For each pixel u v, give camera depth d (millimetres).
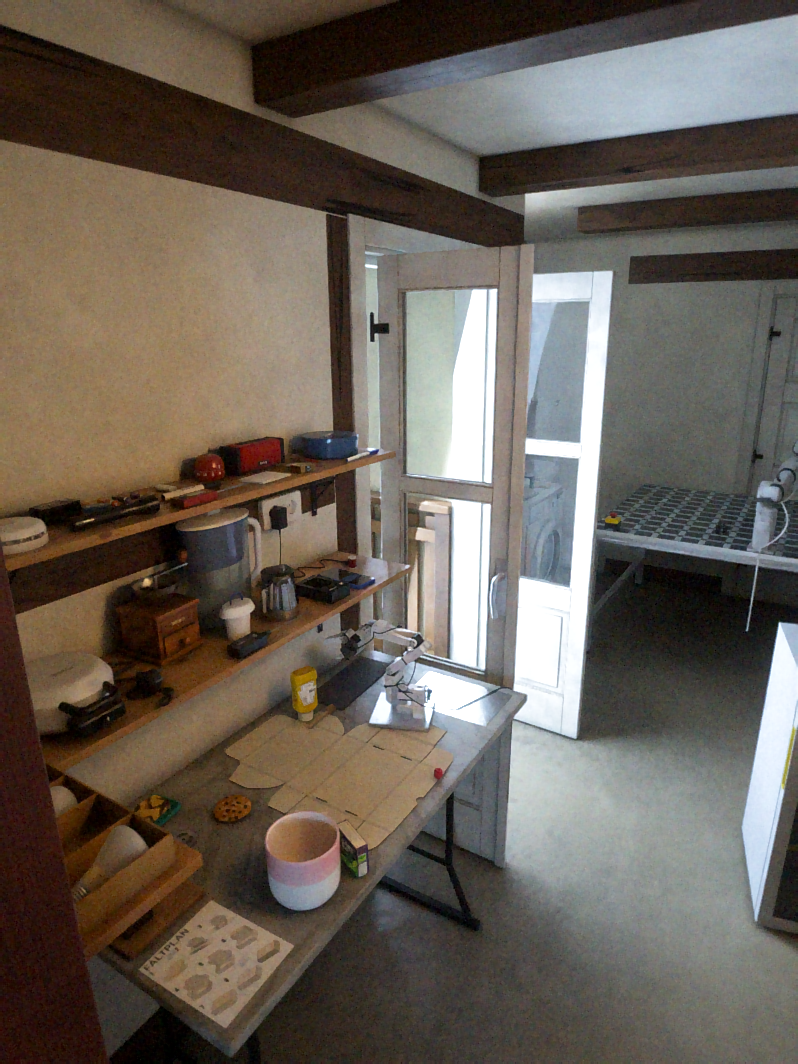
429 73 1336
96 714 1088
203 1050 1688
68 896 637
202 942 1149
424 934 2030
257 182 1552
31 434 1187
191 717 1627
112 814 890
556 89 1757
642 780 2729
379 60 1325
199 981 1077
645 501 4163
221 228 1484
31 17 1074
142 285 1335
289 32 1410
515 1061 1660
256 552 1633
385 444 2103
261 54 1464
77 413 1257
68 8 1122
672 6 1049
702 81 1689
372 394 3285
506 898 2160
